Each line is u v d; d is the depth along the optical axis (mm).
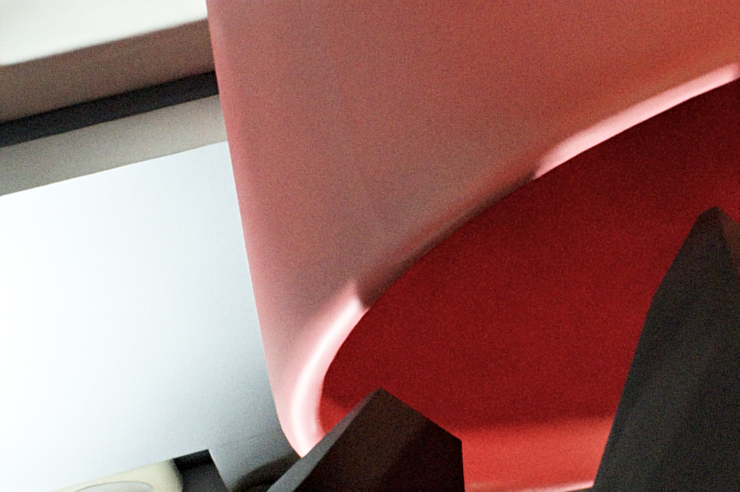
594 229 220
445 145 128
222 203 269
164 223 270
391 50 137
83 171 250
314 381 148
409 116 132
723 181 220
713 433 79
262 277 154
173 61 255
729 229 118
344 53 142
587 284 216
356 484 132
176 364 322
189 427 354
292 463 393
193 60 257
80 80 253
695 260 112
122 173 252
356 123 138
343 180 137
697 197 221
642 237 220
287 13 152
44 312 286
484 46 129
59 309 287
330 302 137
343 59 142
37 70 247
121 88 258
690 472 77
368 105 137
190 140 252
